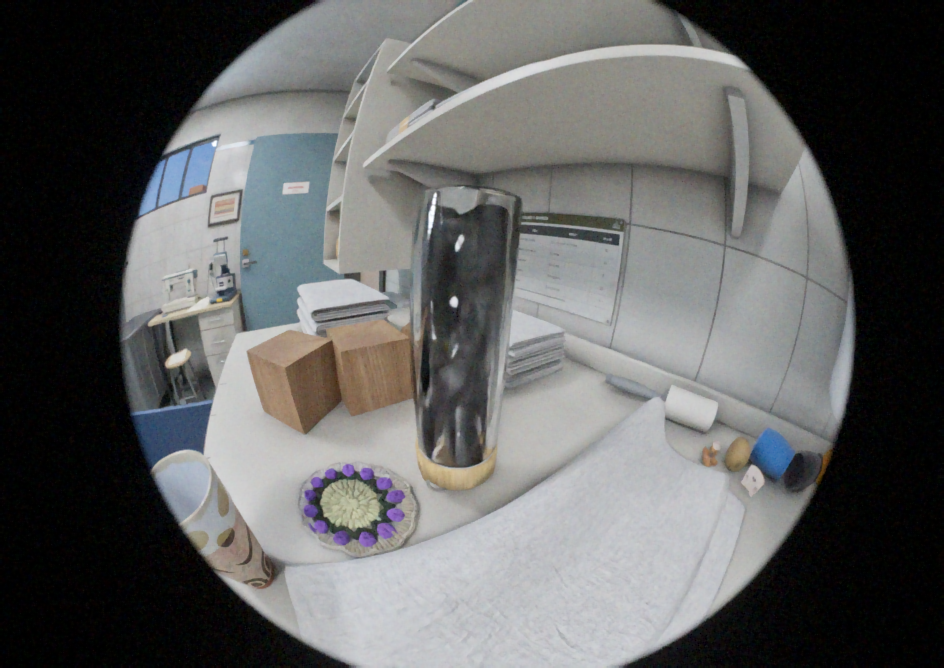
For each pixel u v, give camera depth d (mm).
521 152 474
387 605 72
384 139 625
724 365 328
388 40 423
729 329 317
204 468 69
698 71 74
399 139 412
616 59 117
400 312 786
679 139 225
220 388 267
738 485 171
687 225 350
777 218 194
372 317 465
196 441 343
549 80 190
